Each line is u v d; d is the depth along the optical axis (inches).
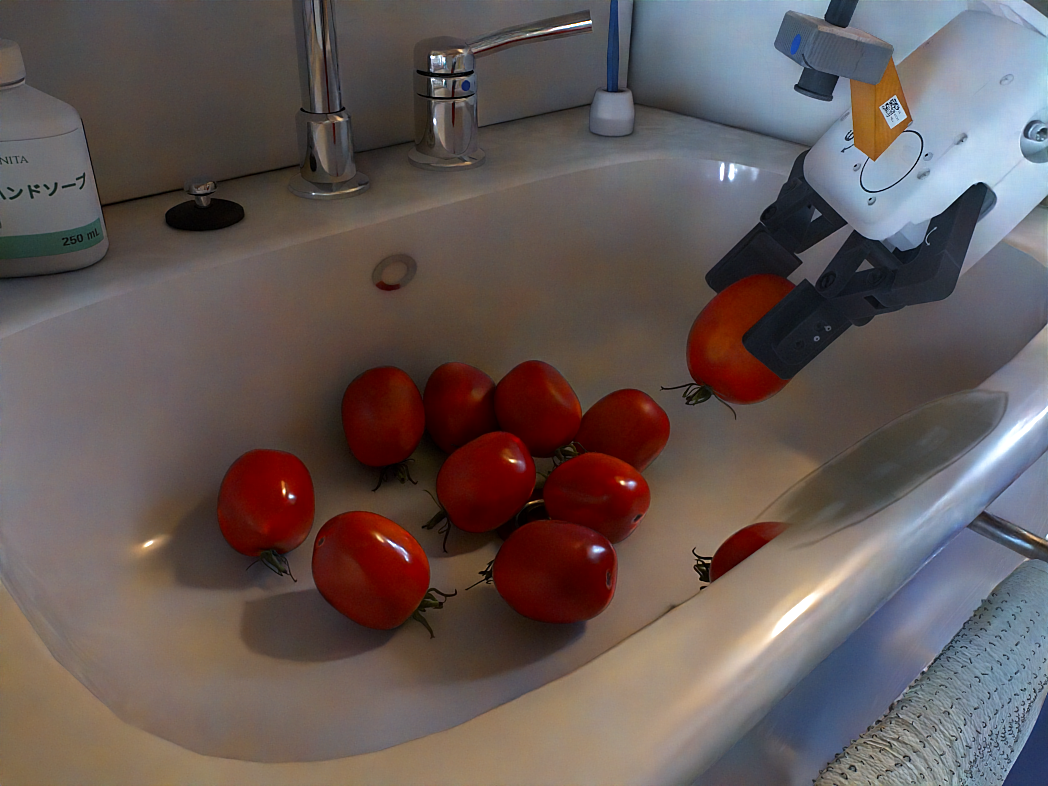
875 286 14.60
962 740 12.21
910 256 15.44
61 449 18.90
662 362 29.34
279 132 25.83
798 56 14.30
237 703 17.32
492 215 25.83
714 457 25.18
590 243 28.71
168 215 22.30
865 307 15.12
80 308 18.64
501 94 30.86
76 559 18.98
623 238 29.33
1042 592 14.30
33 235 19.04
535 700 10.17
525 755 9.51
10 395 17.70
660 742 9.72
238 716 17.04
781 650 11.02
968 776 13.65
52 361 18.40
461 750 9.56
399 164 27.05
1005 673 13.15
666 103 34.46
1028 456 15.67
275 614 19.57
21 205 18.68
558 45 31.74
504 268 26.80
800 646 11.21
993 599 14.35
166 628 18.83
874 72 14.35
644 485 21.04
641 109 33.59
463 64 25.45
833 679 15.74
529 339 28.17
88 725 9.73
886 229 14.58
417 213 24.05
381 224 23.38
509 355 27.70
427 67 25.40
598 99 29.98
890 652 17.80
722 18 31.48
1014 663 13.32
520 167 27.09
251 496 19.80
